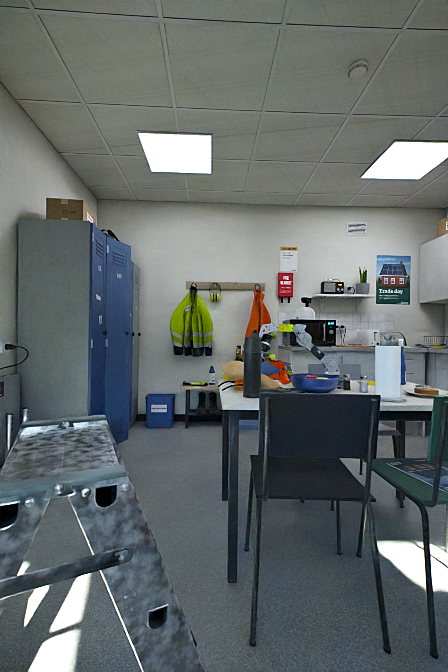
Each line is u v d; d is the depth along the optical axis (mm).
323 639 1085
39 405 2238
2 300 2100
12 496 470
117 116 2373
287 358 3380
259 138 2604
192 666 585
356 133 2534
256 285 3839
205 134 2541
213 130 2512
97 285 2368
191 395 3825
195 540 1586
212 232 3841
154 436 3212
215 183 3364
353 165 2996
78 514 506
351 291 3862
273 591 1279
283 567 1411
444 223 3573
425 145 2663
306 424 1085
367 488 1090
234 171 3120
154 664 557
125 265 2769
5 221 2126
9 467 593
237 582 1322
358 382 1975
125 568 536
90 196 3588
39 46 1824
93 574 1360
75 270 2251
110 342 2608
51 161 2722
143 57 1876
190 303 3704
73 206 2385
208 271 3838
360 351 3263
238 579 1338
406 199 3706
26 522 477
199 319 3677
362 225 3908
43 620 1146
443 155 2807
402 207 3938
